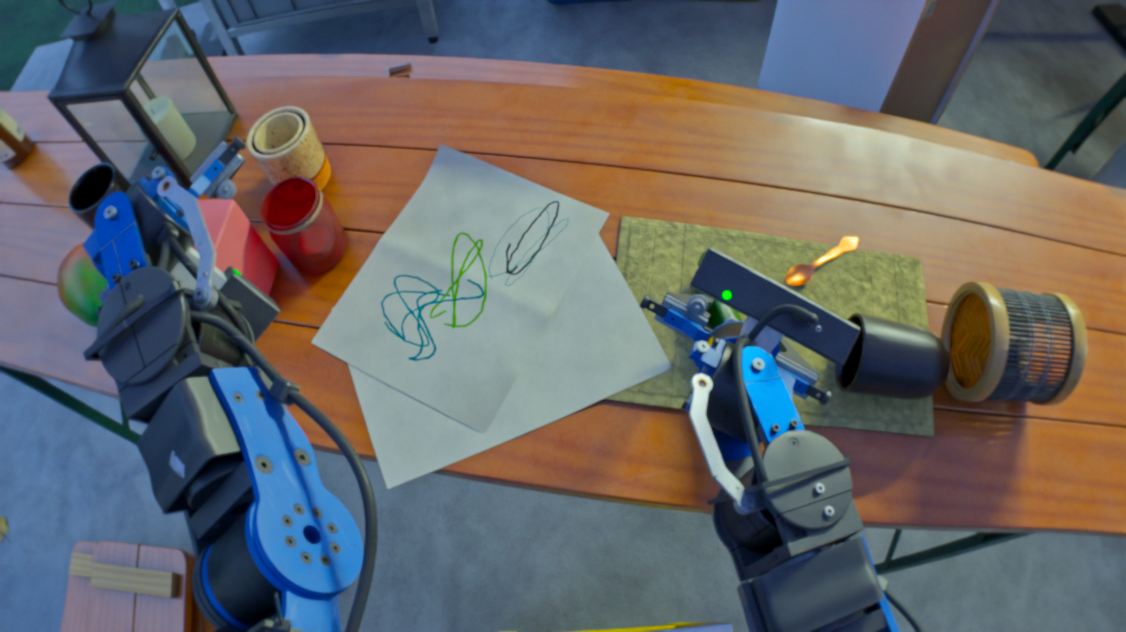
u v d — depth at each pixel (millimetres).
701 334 527
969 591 1182
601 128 784
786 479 353
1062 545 1199
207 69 740
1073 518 539
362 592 260
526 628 1226
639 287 680
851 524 354
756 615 352
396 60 1287
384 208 746
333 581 274
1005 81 1864
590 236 714
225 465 286
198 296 310
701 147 765
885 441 596
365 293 695
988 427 593
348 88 841
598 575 1268
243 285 385
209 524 300
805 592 337
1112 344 622
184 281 369
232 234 611
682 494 588
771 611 336
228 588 272
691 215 722
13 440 1431
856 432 603
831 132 772
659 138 774
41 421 1455
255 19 1789
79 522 1330
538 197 740
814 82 1419
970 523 551
